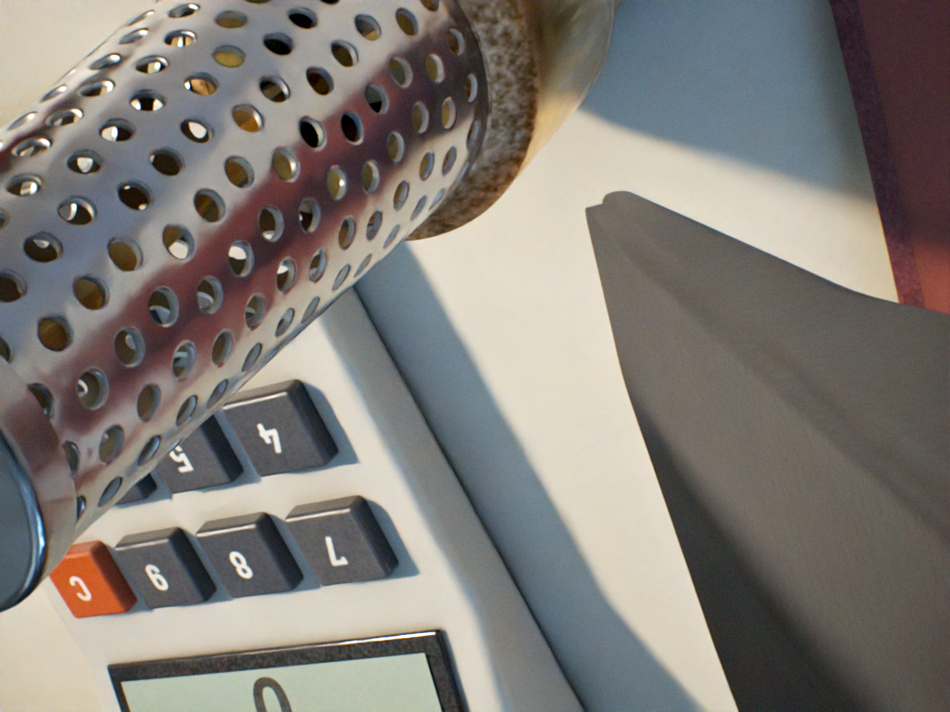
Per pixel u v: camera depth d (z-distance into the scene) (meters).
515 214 0.275
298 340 0.290
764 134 0.249
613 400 0.288
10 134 0.163
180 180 0.160
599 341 0.282
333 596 0.320
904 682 0.060
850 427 0.061
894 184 0.226
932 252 0.229
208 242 0.160
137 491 0.322
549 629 0.325
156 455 0.160
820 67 0.240
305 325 0.182
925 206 0.225
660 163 0.259
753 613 0.081
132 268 0.173
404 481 0.297
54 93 0.171
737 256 0.080
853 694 0.067
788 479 0.068
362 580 0.308
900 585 0.057
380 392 0.294
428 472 0.301
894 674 0.061
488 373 0.296
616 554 0.307
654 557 0.304
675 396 0.084
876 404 0.061
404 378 0.305
